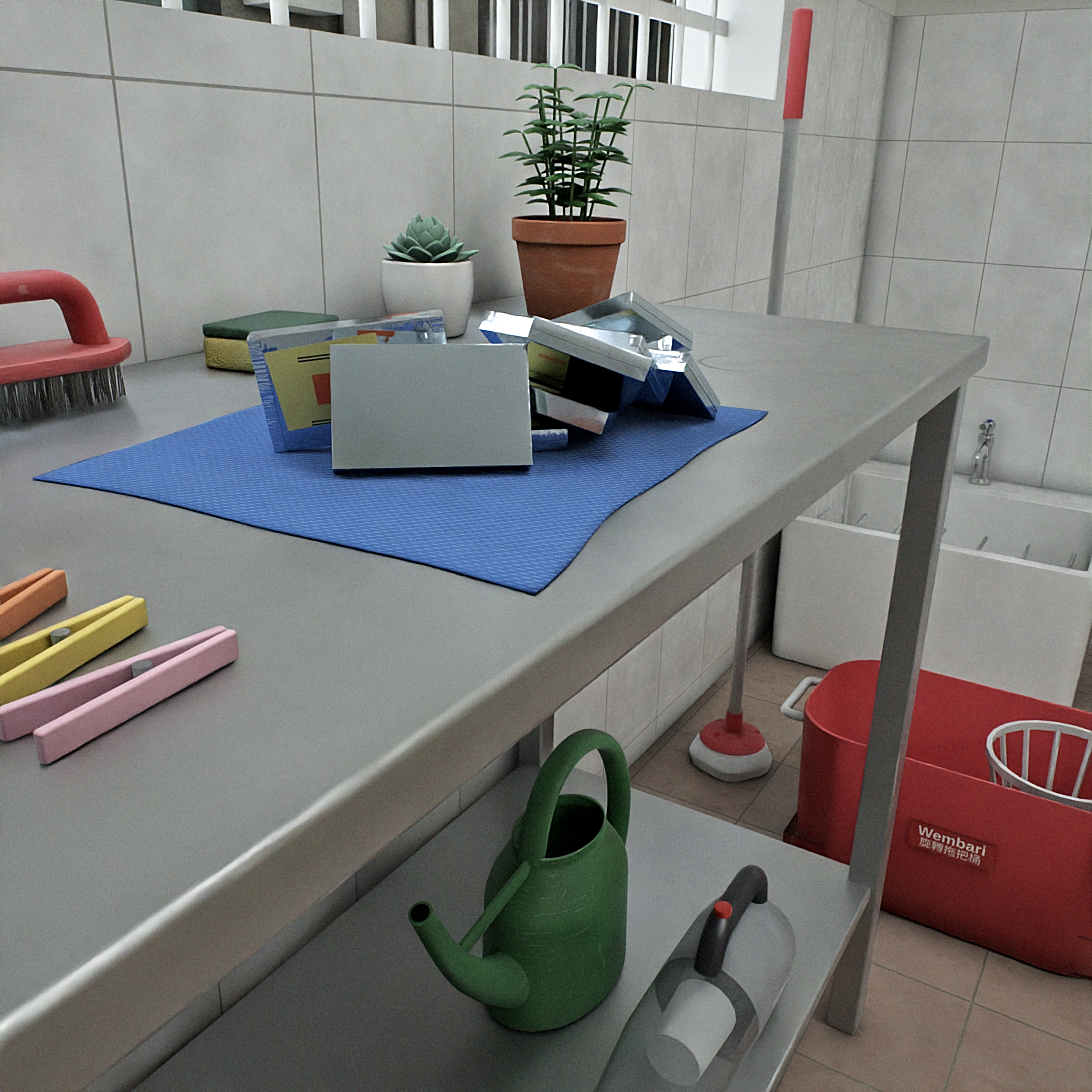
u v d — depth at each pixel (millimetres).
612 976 1030
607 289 1041
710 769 1793
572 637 365
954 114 2231
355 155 947
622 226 1016
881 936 1435
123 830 252
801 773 1532
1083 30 2067
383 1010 1010
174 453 558
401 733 297
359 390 523
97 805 261
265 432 603
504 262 1183
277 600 382
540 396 561
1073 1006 1323
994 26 2145
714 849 1256
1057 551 2247
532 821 953
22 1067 200
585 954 978
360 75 932
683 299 1614
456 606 380
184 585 393
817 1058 1238
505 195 1158
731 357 866
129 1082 943
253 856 246
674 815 1319
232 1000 1042
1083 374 2245
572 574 412
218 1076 934
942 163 2271
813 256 2103
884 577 2045
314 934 1136
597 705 1651
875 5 2112
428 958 1076
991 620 1959
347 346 525
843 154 2132
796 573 2143
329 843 269
